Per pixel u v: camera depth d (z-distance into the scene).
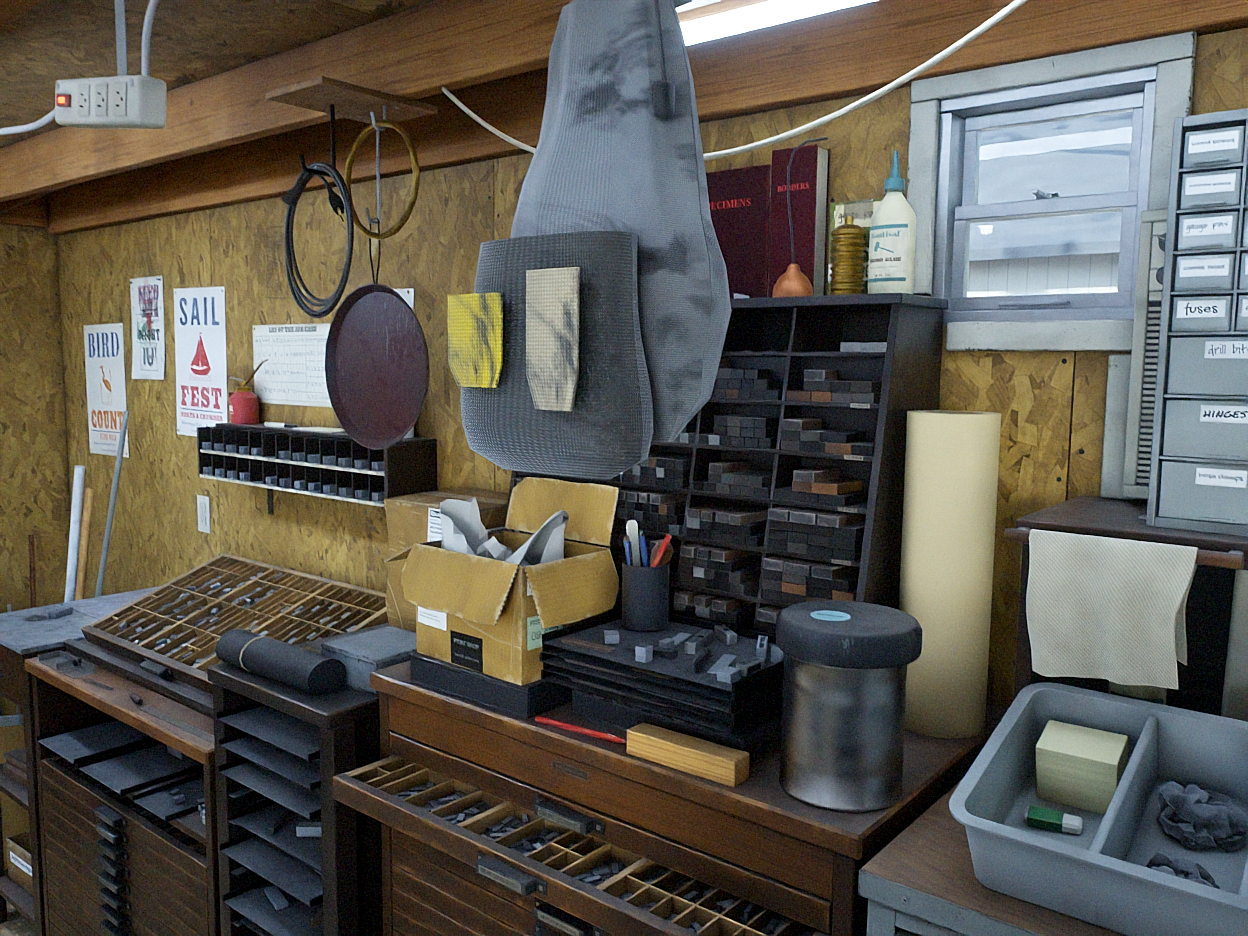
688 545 1.590
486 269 0.643
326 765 1.663
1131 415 1.326
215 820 1.943
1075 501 1.373
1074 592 1.127
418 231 2.331
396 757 1.660
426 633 1.594
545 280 0.594
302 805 1.727
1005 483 1.509
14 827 2.985
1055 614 1.136
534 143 2.023
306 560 2.736
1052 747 1.119
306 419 2.684
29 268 3.546
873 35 1.549
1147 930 0.928
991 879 1.020
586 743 1.364
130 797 2.165
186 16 1.750
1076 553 1.126
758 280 1.703
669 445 1.644
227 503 2.983
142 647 2.352
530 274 0.602
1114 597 1.093
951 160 1.532
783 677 1.315
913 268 1.461
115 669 2.347
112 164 2.433
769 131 1.721
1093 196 1.421
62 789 2.405
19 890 2.765
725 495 1.563
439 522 1.956
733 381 1.573
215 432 2.737
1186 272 1.120
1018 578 1.508
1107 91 1.404
